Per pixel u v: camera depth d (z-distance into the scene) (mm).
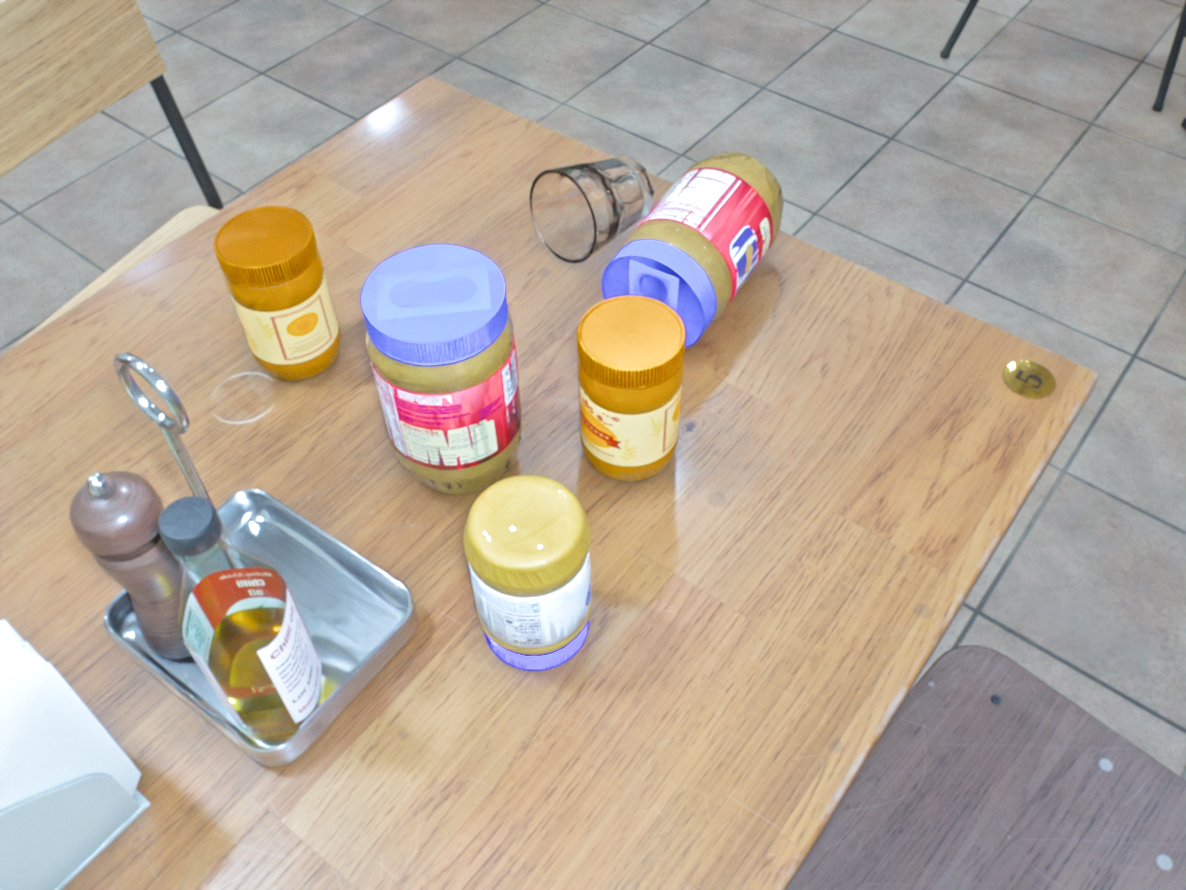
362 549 749
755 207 858
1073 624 1549
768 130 2358
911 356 865
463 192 1011
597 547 748
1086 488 1709
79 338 890
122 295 924
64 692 537
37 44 1214
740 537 753
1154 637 1533
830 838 905
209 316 905
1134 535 1649
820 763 645
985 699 986
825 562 738
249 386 852
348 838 618
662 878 602
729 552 745
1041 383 843
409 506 773
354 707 672
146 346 882
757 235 859
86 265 2090
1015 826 909
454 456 728
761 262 942
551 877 603
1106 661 1509
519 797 633
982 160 2281
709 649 696
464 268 690
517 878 603
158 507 607
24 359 874
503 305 673
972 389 841
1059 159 2282
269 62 2566
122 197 2230
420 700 674
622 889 598
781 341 878
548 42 2609
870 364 860
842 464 794
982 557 740
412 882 602
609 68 2529
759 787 636
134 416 832
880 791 931
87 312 910
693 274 804
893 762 948
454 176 1028
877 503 770
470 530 610
